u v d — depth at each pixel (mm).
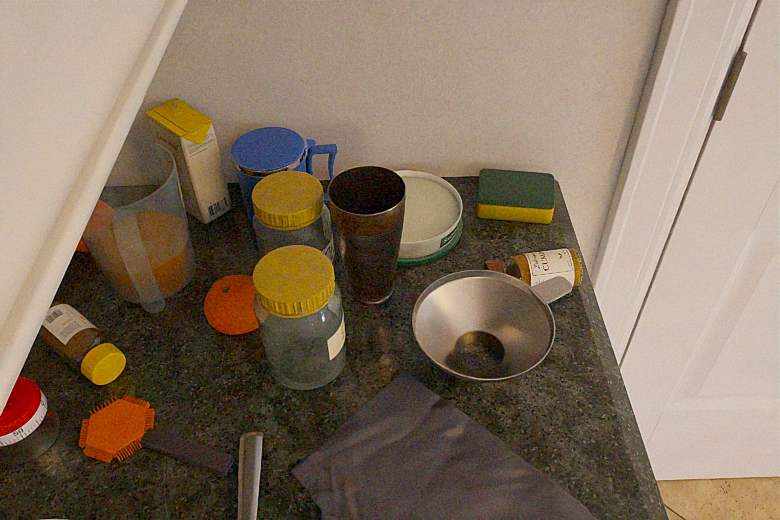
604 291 1042
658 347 1180
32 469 603
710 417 1350
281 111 822
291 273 594
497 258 787
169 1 227
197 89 798
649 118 814
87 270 782
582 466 597
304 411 642
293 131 804
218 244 811
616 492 580
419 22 746
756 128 856
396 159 878
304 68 782
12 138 134
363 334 708
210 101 810
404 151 869
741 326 1147
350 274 706
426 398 648
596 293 1039
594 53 778
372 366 679
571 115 837
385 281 710
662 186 898
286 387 662
